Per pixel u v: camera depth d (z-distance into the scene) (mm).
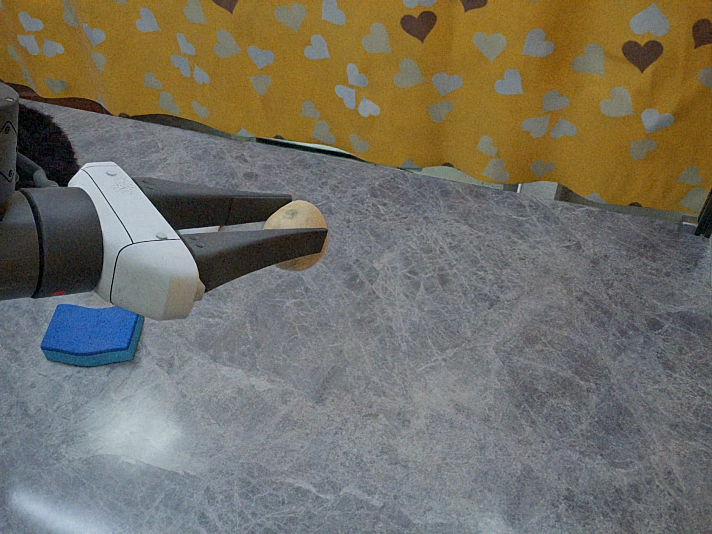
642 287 855
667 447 701
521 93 890
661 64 809
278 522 650
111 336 775
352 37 916
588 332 806
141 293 360
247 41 969
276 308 838
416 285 862
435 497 666
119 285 361
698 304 835
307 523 650
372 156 1031
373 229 935
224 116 1074
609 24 815
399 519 651
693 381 757
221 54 992
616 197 956
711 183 910
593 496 665
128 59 1064
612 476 679
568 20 822
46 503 666
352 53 932
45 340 772
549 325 814
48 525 651
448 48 892
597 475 680
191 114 1115
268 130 1076
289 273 879
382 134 998
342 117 1018
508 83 886
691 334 803
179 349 795
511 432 715
